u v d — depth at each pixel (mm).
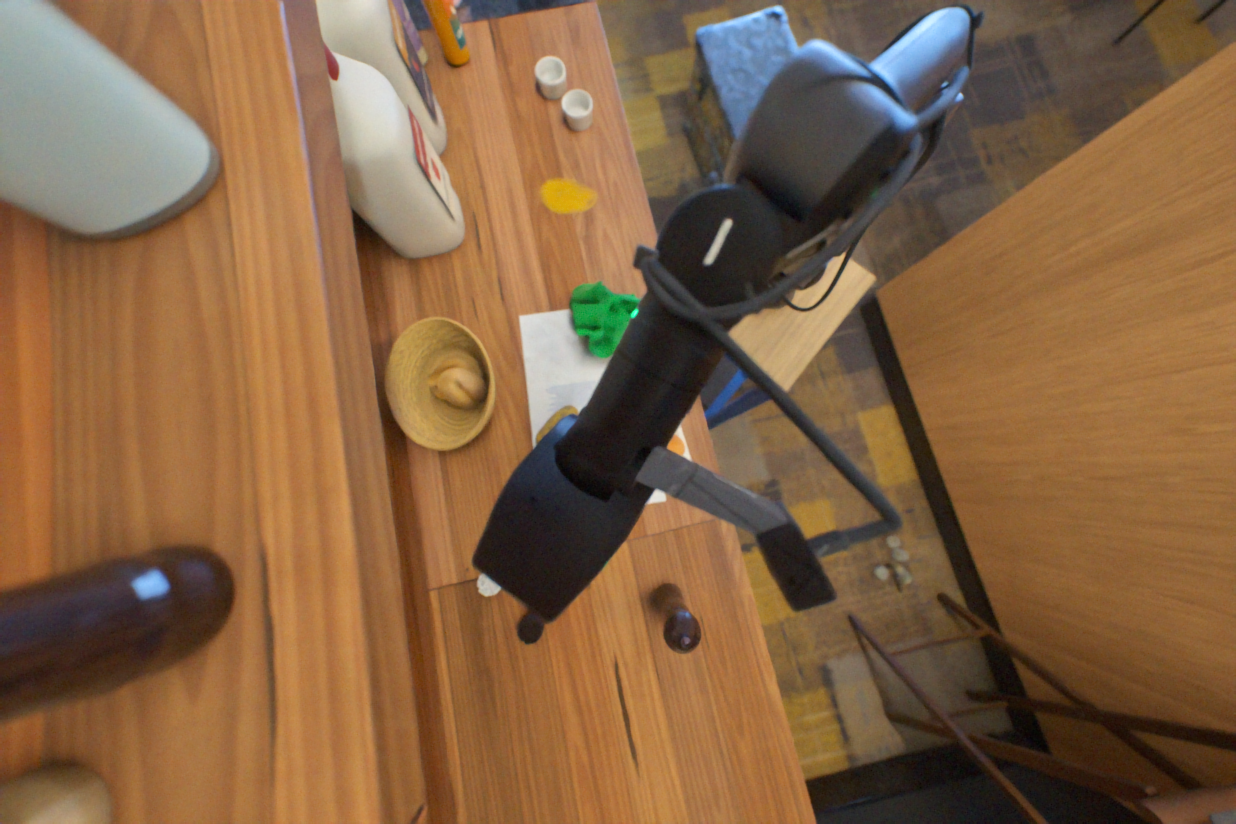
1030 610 1192
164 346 171
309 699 150
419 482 596
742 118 1348
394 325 636
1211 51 1813
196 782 145
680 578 577
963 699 1380
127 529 159
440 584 572
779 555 162
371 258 630
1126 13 1846
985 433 1193
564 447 202
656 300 168
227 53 195
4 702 106
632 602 571
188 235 180
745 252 157
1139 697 992
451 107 703
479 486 595
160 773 146
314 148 197
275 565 157
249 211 182
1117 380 880
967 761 1279
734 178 178
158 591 133
